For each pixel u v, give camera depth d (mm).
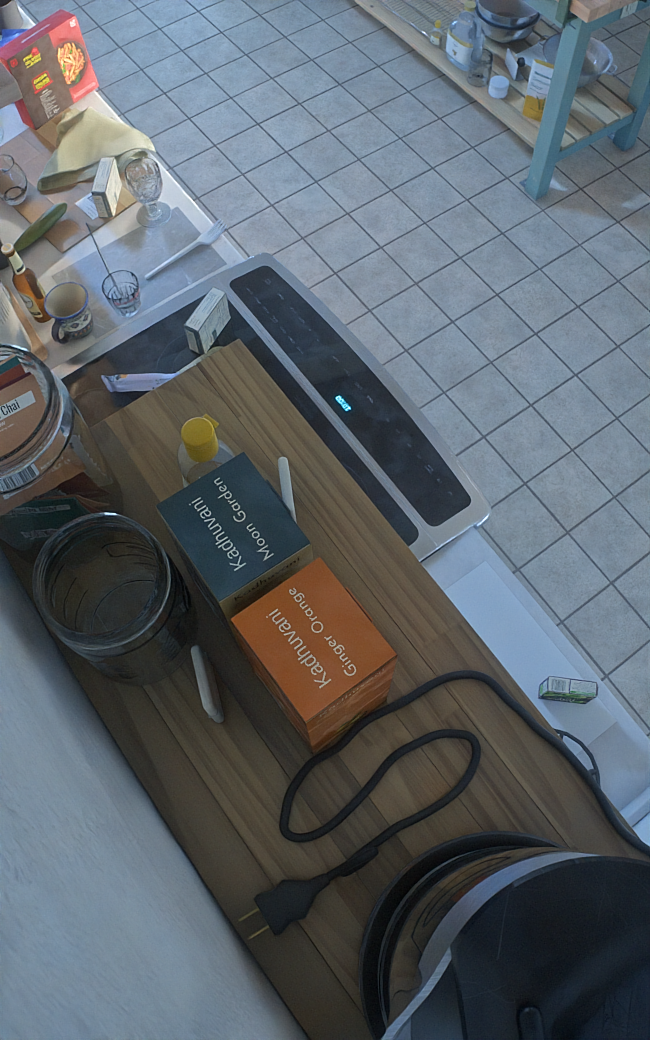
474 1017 289
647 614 2463
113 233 1895
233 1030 348
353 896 533
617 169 3159
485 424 2721
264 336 1760
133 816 467
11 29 2190
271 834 550
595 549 2547
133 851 407
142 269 1851
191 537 487
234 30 3521
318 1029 501
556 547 2552
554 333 2855
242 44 3480
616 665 2406
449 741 571
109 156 1959
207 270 1845
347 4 3581
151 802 559
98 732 540
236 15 3565
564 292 2924
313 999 508
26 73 1908
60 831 311
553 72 2600
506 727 574
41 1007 191
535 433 2705
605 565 2526
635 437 2695
